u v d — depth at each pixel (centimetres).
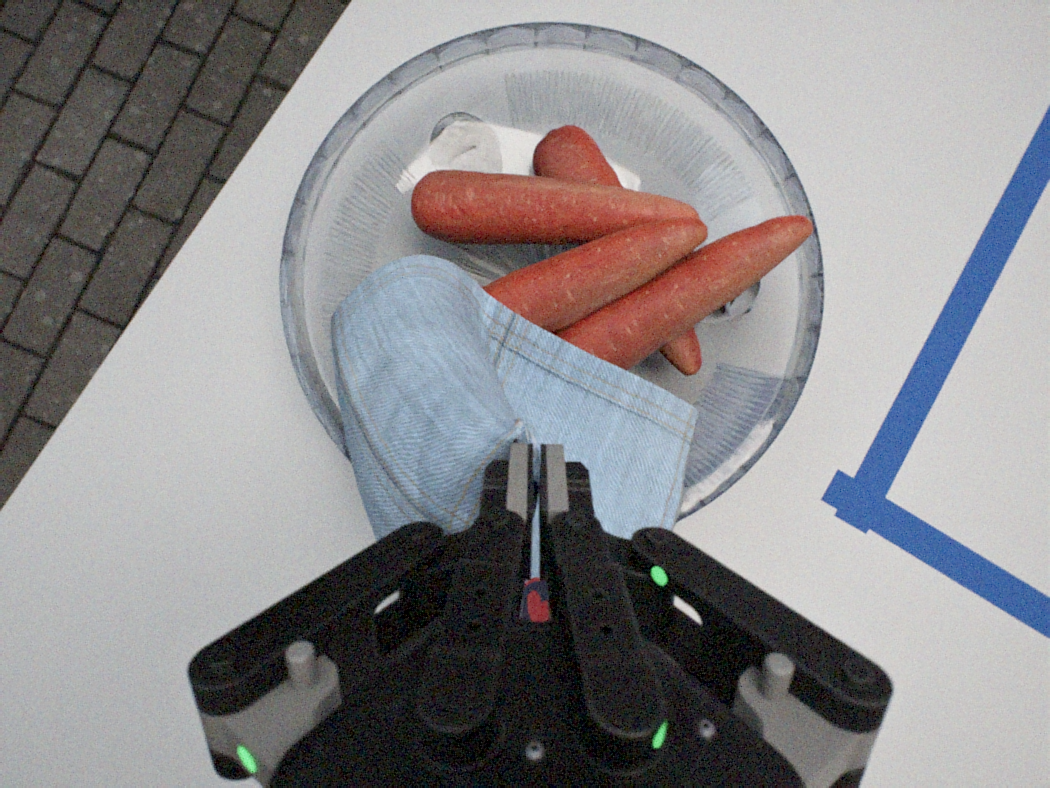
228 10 121.7
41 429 112.5
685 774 10.4
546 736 10.9
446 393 24.0
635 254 32.3
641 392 35.3
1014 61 45.5
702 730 11.0
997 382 42.9
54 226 116.6
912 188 44.4
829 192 44.2
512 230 35.8
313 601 13.5
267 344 42.5
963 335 43.2
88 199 117.2
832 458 42.2
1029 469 42.3
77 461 41.5
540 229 35.2
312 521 41.3
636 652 11.7
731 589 14.0
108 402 41.9
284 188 43.7
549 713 11.3
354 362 29.3
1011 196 44.4
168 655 40.2
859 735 11.8
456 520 23.1
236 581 40.8
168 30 121.0
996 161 44.7
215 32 121.1
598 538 15.5
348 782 10.2
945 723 40.5
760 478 42.0
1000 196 44.4
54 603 40.5
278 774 10.4
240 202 43.6
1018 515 42.0
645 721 10.2
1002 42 45.7
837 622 41.1
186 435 41.8
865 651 40.9
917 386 42.8
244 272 43.0
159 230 116.7
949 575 41.5
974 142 44.8
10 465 111.7
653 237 32.1
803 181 44.3
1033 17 45.9
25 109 118.9
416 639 15.5
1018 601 41.3
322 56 44.8
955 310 43.4
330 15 121.8
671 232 31.9
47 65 119.9
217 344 42.5
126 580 40.7
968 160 44.6
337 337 31.4
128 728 39.7
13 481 111.4
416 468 23.7
